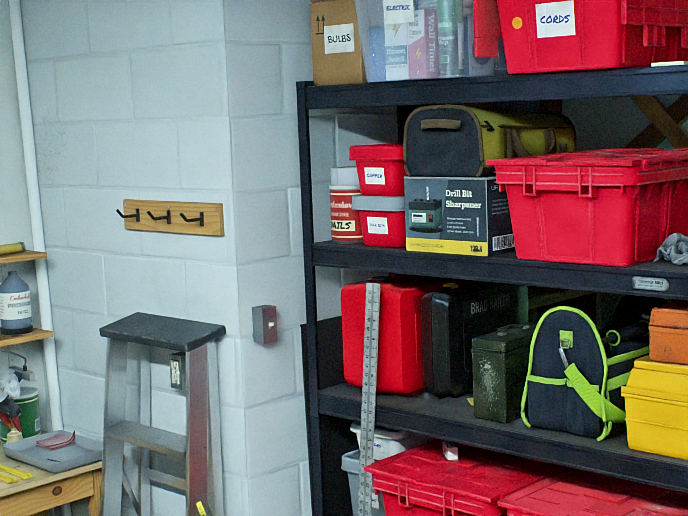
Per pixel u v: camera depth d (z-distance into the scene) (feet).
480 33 8.849
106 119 11.578
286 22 10.717
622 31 8.201
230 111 10.298
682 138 13.268
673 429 8.475
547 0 8.492
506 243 9.525
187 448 10.464
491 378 9.607
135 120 11.265
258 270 10.659
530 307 13.001
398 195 10.132
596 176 8.392
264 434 10.840
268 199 10.693
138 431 11.121
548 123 10.062
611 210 8.436
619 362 9.080
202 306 10.871
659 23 8.281
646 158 8.367
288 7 10.723
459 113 9.445
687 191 8.985
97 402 12.311
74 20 11.753
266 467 10.885
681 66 7.972
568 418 9.158
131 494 11.635
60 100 12.104
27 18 12.352
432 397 10.554
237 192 10.428
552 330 9.241
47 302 12.630
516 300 10.936
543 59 8.621
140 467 11.576
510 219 9.545
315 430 10.982
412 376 10.519
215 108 10.398
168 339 10.536
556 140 10.046
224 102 10.302
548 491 9.402
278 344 10.897
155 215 11.128
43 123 12.406
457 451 10.283
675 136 13.325
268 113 10.626
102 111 11.606
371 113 11.639
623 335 9.292
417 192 9.782
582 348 9.048
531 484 9.617
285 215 10.861
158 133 11.022
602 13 8.190
